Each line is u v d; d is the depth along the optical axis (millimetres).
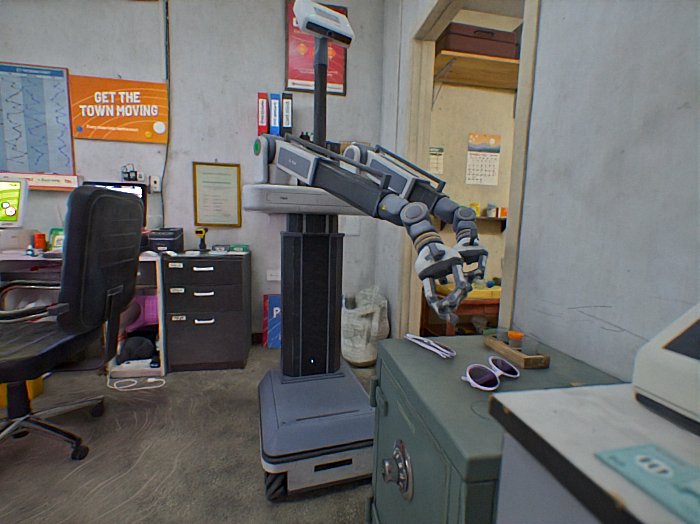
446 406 562
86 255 1115
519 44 2355
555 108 871
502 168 2782
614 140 713
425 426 575
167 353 1995
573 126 816
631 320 675
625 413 343
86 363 1358
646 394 345
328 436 1140
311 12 1165
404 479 643
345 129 2511
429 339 853
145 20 2192
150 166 2303
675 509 221
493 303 2301
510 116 2739
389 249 2306
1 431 1239
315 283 1417
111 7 2150
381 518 841
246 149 2402
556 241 866
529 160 965
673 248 602
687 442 298
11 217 1866
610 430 313
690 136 577
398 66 2104
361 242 2640
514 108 2729
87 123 2189
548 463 292
